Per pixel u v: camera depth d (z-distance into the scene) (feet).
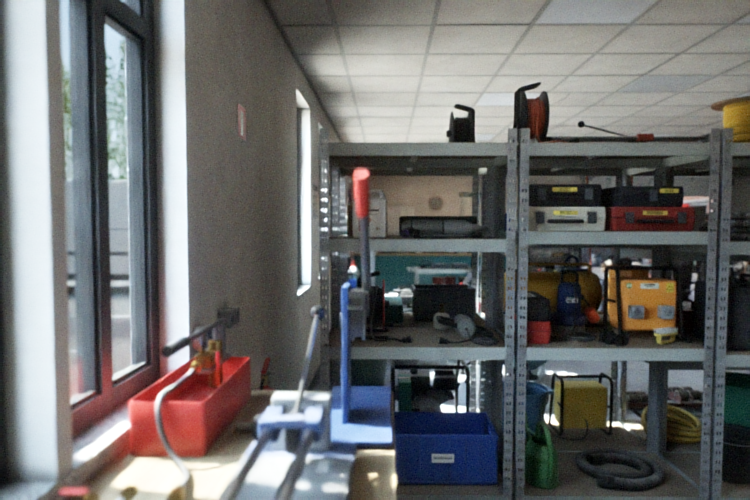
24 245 3.833
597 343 10.214
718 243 9.770
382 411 5.700
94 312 5.153
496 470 10.353
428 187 43.228
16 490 3.769
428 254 36.499
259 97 10.067
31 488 3.798
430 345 10.012
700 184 41.922
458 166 11.645
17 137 3.797
